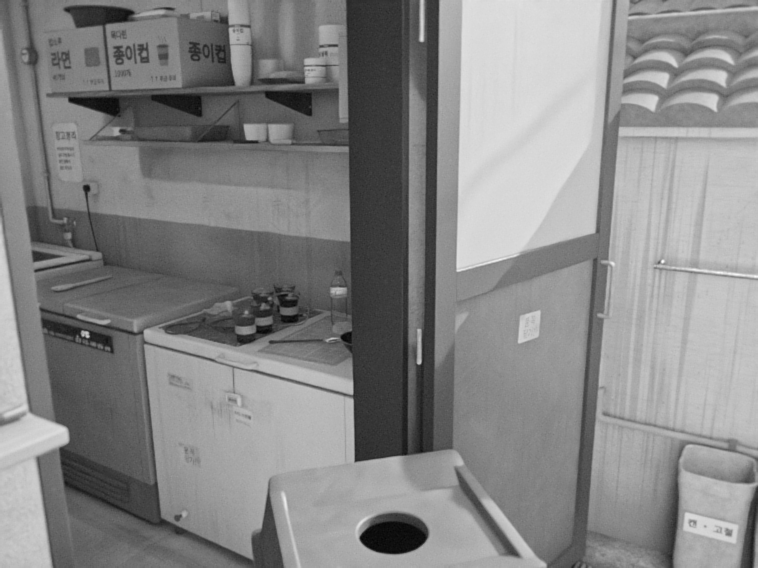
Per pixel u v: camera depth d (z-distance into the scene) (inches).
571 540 95.17
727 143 83.20
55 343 109.01
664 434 93.19
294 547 47.95
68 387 109.72
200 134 103.96
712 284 87.55
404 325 65.25
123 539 102.75
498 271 69.28
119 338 99.31
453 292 64.27
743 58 87.03
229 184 113.82
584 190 80.63
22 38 136.08
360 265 66.11
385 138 61.54
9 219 31.47
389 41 59.23
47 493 34.96
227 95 109.83
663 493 96.96
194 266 122.89
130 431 102.89
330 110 99.62
